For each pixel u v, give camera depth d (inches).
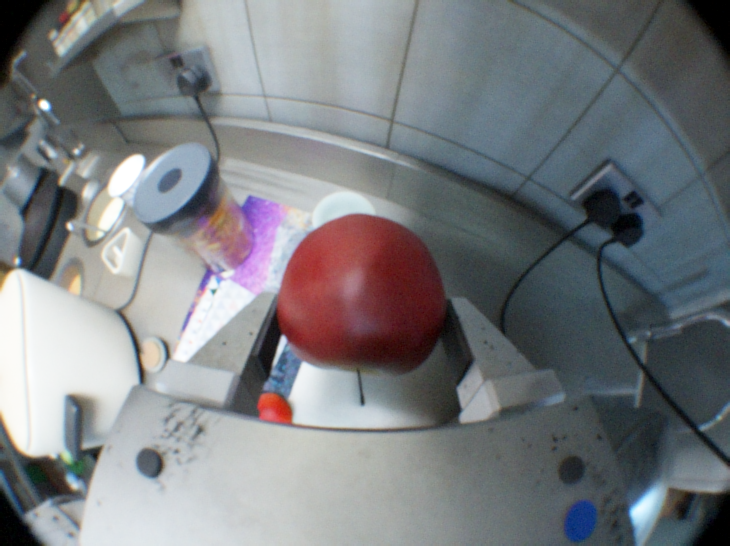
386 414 12.44
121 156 16.91
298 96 11.17
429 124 10.71
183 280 13.70
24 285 3.38
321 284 2.60
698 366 7.20
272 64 9.27
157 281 13.46
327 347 2.60
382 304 2.57
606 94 4.81
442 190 13.68
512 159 10.50
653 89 2.91
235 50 8.40
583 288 16.05
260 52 8.55
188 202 7.74
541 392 2.11
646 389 13.68
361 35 7.16
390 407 12.59
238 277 13.99
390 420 12.35
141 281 13.30
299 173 16.70
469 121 9.65
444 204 14.75
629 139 5.62
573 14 2.89
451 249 15.87
